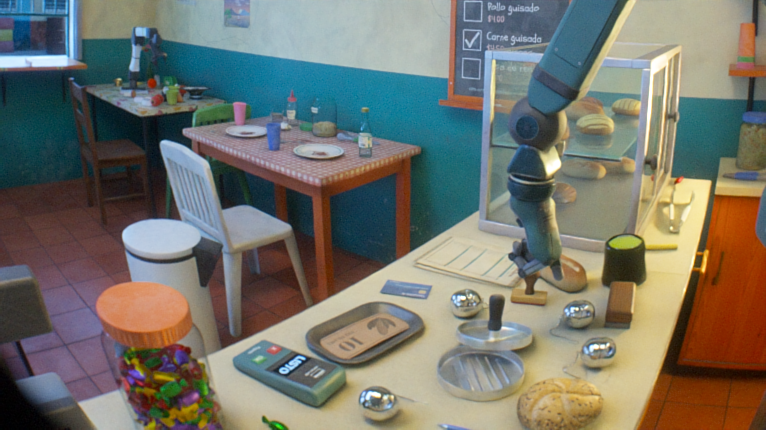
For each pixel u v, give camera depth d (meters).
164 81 3.564
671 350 1.754
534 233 0.655
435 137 2.558
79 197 2.827
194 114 2.652
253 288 2.227
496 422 0.496
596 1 0.619
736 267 1.504
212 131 2.503
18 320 0.221
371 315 0.753
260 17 3.205
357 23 2.810
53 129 3.011
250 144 2.354
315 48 2.958
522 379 0.578
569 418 0.460
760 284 1.450
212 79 3.468
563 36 0.638
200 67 3.548
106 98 3.016
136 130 3.707
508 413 0.514
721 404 1.313
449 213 2.508
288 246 2.117
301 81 3.011
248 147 2.299
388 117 2.697
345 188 2.157
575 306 0.724
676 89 1.475
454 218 2.493
